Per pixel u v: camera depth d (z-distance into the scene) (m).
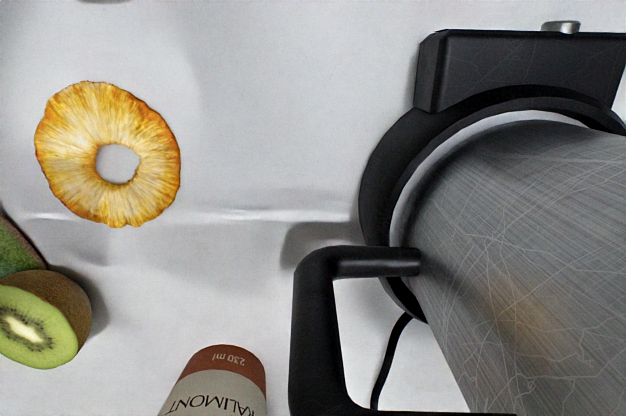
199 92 0.181
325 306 0.100
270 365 0.252
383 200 0.154
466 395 0.098
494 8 0.170
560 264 0.074
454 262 0.106
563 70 0.143
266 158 0.195
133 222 0.202
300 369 0.080
